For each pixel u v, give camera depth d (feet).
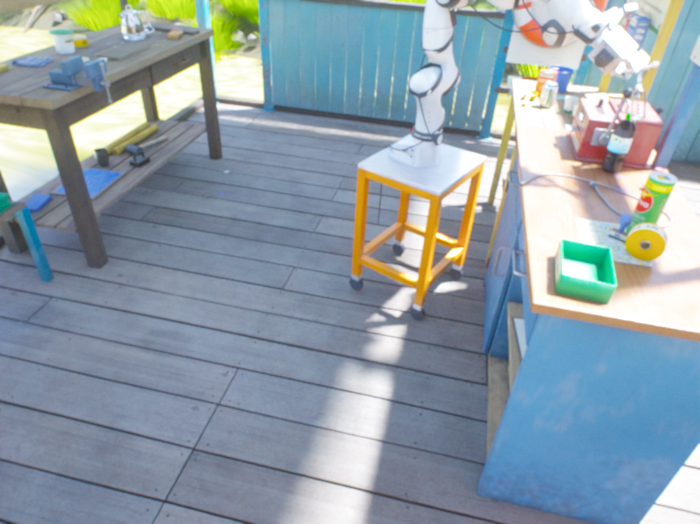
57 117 6.947
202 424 6.069
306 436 6.005
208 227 9.611
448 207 10.692
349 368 6.907
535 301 3.855
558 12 4.980
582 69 12.395
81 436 5.860
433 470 5.727
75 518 5.112
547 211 5.010
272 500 5.358
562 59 12.335
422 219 10.236
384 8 12.634
